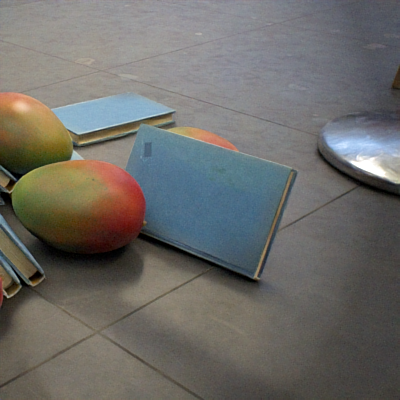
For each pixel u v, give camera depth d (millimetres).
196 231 815
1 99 957
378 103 1289
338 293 757
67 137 949
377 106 1275
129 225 788
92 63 1526
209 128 1184
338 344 681
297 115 1236
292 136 1151
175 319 718
